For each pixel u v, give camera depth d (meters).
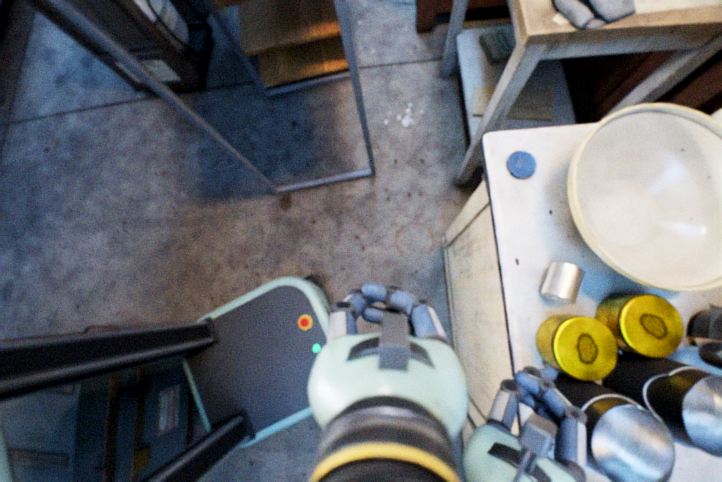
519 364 0.377
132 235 1.402
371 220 1.303
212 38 1.564
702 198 0.355
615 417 0.331
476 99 1.080
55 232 1.448
